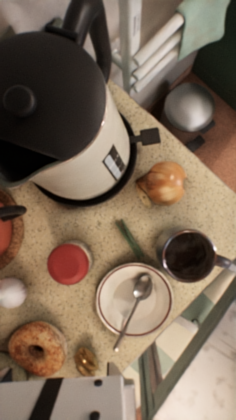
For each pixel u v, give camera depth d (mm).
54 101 212
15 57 215
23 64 214
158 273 424
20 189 444
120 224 441
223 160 1333
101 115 218
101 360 435
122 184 421
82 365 405
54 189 316
